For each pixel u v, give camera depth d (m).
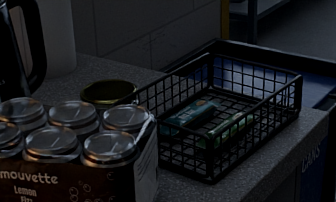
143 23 1.635
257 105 0.886
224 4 1.942
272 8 3.745
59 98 1.093
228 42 1.906
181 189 0.834
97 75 1.175
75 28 1.431
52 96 1.101
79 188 0.705
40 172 0.703
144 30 1.645
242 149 0.921
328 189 1.895
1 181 0.722
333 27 4.077
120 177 0.691
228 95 1.073
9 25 0.864
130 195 0.706
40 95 1.106
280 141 0.937
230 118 0.949
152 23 1.667
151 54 1.693
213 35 1.937
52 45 1.147
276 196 1.019
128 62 1.618
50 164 0.697
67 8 1.153
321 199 1.922
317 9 4.409
